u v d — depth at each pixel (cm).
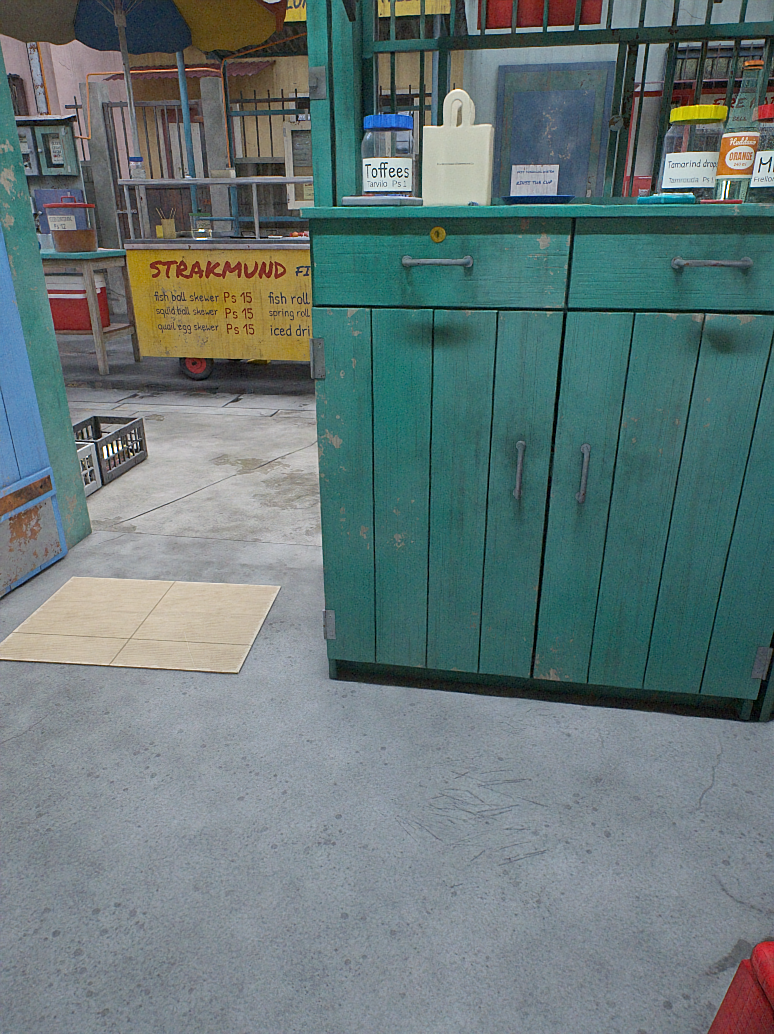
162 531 227.8
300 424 344.4
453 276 116.4
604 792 123.9
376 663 155.1
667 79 148.8
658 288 111.8
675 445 120.8
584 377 119.0
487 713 143.7
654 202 113.2
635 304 113.3
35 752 133.8
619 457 123.3
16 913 102.9
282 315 408.8
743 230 106.7
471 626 141.7
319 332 123.7
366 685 152.5
